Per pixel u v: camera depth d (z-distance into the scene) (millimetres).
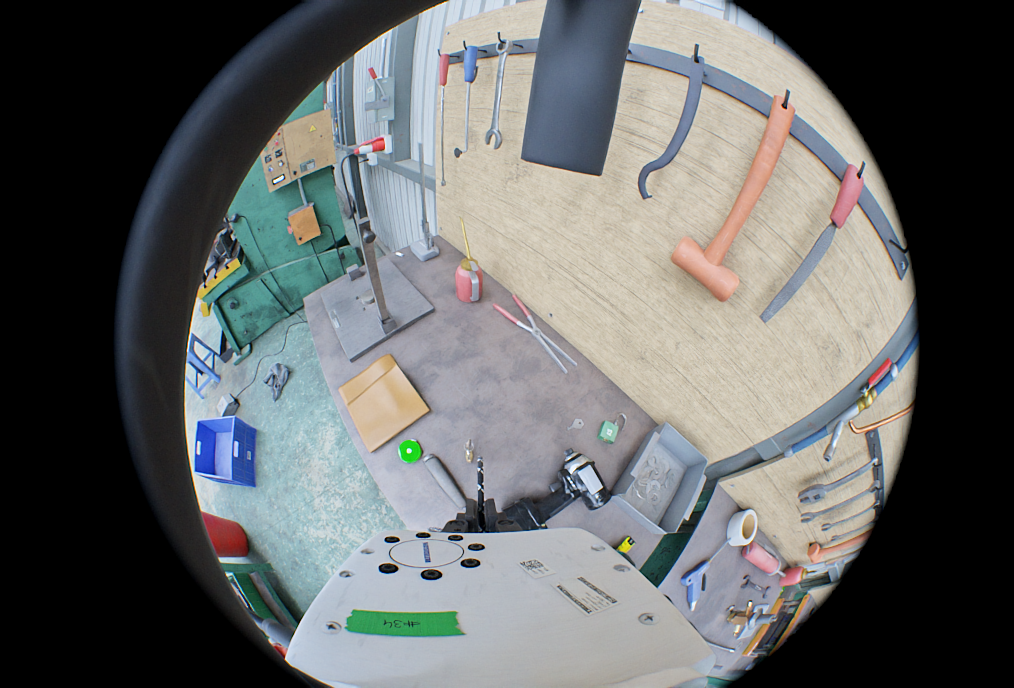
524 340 677
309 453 1039
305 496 880
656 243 369
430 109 706
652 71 174
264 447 946
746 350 314
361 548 56
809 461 217
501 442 507
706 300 345
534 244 596
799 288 193
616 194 373
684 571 325
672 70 149
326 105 1269
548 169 441
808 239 149
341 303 649
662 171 287
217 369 1086
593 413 574
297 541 690
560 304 642
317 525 805
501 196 583
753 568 268
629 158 313
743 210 197
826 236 105
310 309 637
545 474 476
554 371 631
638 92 219
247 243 925
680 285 373
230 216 687
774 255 211
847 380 132
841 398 153
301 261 1374
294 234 1152
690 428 488
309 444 1070
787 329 233
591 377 635
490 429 521
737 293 292
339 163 2468
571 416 563
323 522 829
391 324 602
